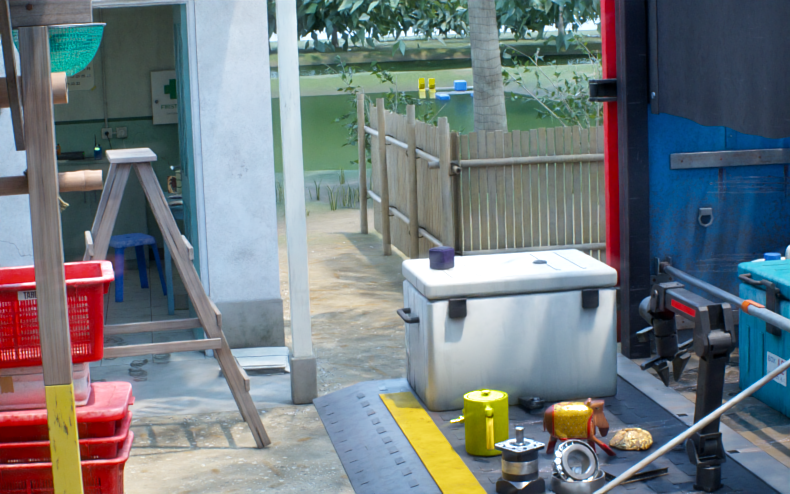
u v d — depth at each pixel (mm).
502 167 9433
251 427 6543
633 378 4590
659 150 4793
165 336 9033
